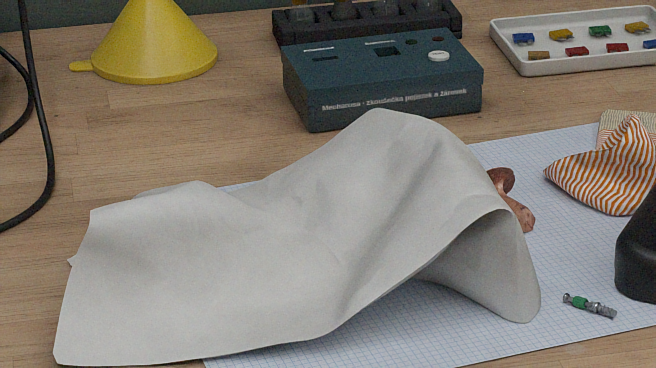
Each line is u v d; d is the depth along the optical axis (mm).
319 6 1531
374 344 1040
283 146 1312
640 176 1183
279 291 1098
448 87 1342
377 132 1196
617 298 1084
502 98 1387
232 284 1091
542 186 1234
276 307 1082
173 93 1415
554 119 1346
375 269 1038
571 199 1214
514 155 1284
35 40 1536
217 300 1083
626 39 1493
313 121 1326
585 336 1042
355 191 1166
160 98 1405
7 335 1063
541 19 1520
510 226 1024
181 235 1071
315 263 1121
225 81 1436
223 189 1243
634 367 1011
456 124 1342
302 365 1020
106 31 1553
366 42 1403
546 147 1296
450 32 1419
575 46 1481
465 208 1027
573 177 1204
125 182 1261
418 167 1137
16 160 1301
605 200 1184
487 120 1348
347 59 1369
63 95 1417
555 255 1138
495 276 1047
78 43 1526
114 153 1308
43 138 1275
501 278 1046
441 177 1074
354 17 1503
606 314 1059
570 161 1204
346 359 1025
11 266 1146
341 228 1157
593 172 1200
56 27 1573
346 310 1028
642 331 1048
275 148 1309
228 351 1025
